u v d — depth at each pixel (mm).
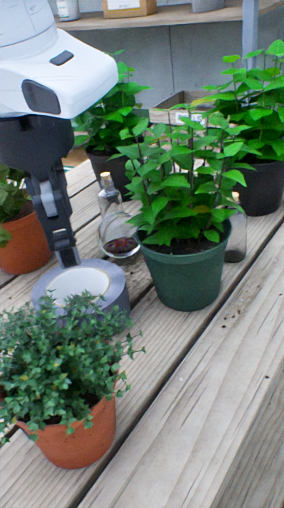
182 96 1833
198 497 362
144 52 1994
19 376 326
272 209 714
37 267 671
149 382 465
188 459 390
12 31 301
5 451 421
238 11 1310
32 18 307
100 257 680
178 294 529
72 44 334
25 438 430
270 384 446
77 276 580
